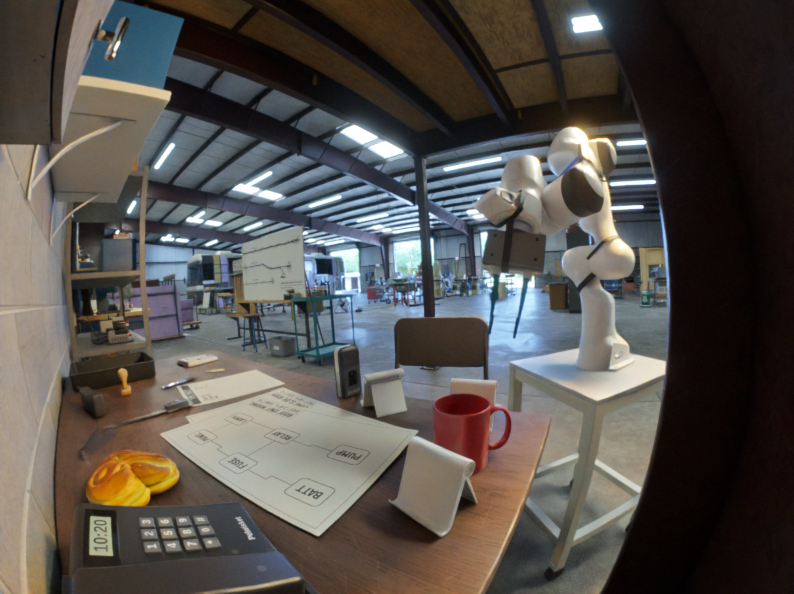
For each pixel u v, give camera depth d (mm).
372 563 231
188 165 10081
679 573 142
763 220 122
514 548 852
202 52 1259
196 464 390
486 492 332
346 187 14780
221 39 1339
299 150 8951
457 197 15838
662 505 178
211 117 6349
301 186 14292
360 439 496
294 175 12647
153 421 520
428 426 542
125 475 259
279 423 561
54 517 171
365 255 27910
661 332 3729
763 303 132
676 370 191
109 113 385
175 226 18037
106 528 150
